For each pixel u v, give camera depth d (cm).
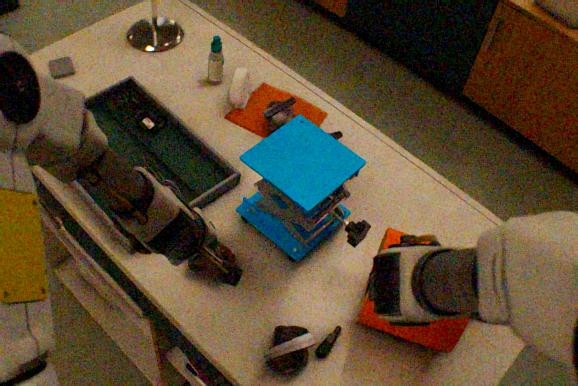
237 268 74.9
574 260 24.9
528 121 240.5
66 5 284.9
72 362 171.3
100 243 101.0
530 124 240.6
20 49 39.5
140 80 127.0
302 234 103.1
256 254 102.1
